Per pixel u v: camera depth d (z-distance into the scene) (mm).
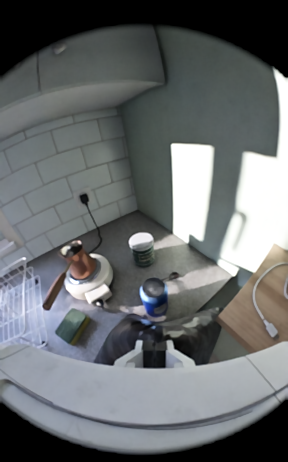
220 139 268
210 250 477
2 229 475
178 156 404
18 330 342
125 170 677
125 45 152
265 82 103
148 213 760
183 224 547
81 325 340
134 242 471
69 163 521
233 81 154
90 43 117
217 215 387
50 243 643
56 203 573
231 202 328
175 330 122
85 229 718
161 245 584
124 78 217
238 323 163
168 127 372
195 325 152
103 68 181
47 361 57
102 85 226
